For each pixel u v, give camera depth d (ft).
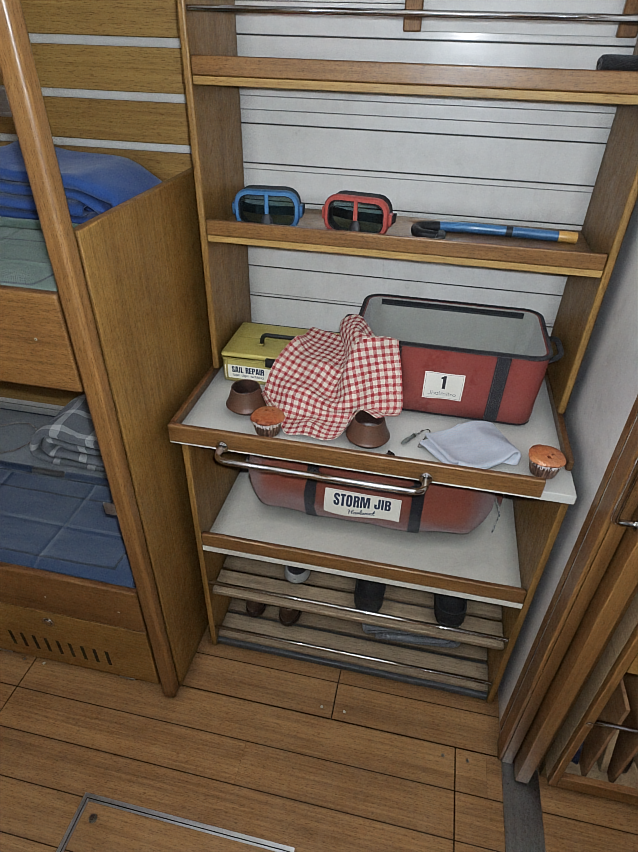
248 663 6.006
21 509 5.654
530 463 4.080
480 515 4.996
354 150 4.655
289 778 5.102
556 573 4.377
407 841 4.729
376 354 4.404
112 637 5.226
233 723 5.490
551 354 4.220
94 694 5.694
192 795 4.973
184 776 5.096
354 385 4.489
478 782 5.110
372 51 4.238
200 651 6.107
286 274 5.406
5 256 3.918
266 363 4.845
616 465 3.462
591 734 4.812
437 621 5.441
